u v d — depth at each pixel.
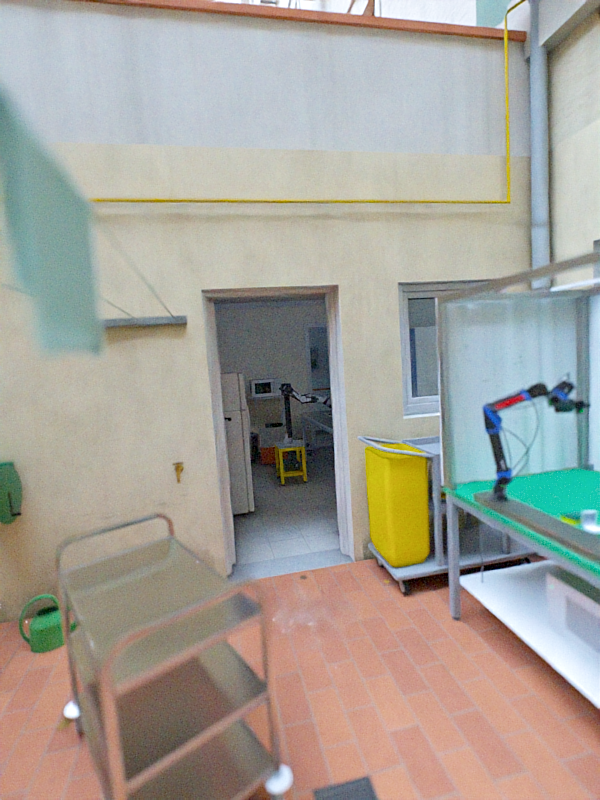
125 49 2.484
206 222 2.659
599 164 2.642
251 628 2.388
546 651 1.748
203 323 2.706
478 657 2.046
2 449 2.528
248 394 6.489
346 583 2.786
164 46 2.525
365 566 2.990
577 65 2.730
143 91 2.522
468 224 3.028
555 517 1.795
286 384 5.048
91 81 2.462
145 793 1.330
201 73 2.580
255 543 3.491
